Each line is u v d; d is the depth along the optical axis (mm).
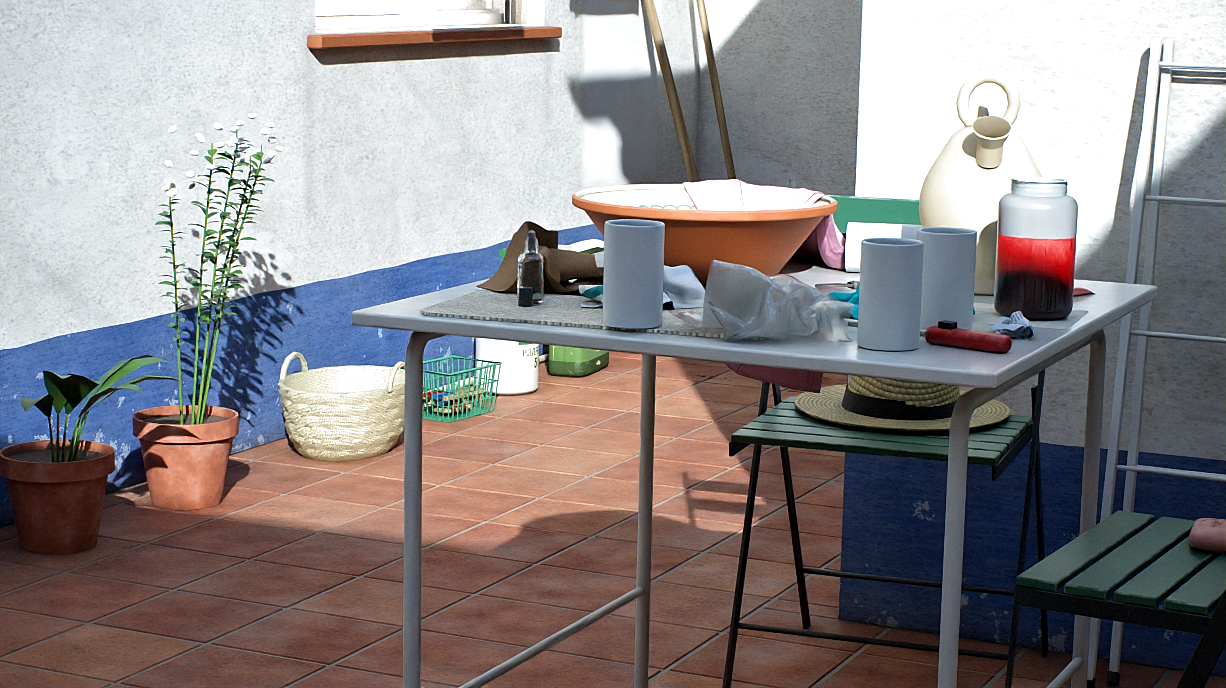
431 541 4561
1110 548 2812
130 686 3629
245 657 3783
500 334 2688
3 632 3894
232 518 4714
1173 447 3776
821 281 3119
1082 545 2810
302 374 5443
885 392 3544
